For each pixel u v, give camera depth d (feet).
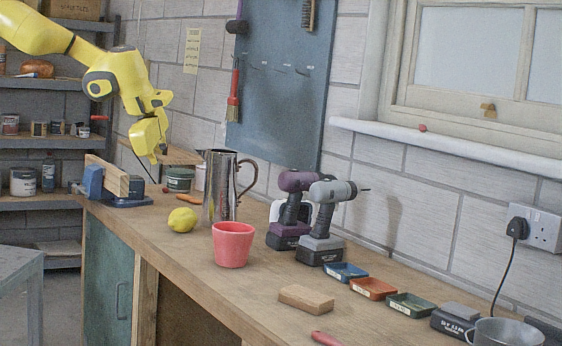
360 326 4.188
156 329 6.423
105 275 6.900
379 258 5.854
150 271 6.091
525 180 4.674
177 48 9.783
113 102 11.879
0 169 11.406
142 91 5.269
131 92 5.249
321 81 6.683
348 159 6.443
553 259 4.467
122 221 6.119
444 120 5.711
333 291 4.826
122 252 6.410
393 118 6.272
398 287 5.076
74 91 12.606
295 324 4.111
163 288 6.369
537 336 3.449
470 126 5.463
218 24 8.665
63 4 11.036
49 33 5.133
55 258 11.955
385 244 5.990
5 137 11.008
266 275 5.031
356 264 5.590
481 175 5.031
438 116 5.766
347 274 5.238
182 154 9.073
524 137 4.990
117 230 6.095
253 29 7.800
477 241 5.073
